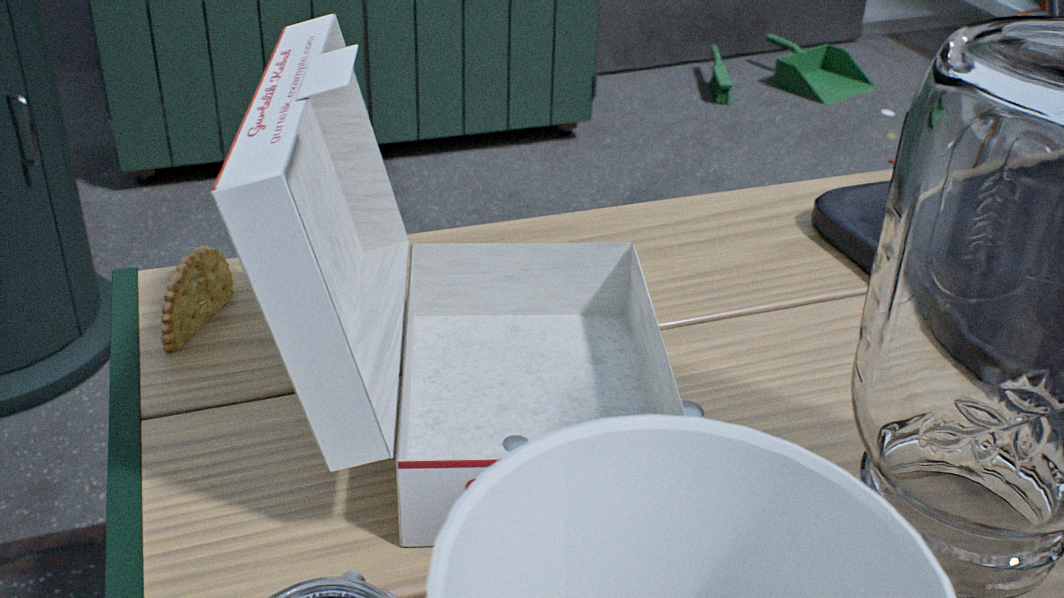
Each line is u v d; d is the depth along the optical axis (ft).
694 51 10.402
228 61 7.487
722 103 9.532
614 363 1.535
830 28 10.956
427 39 7.879
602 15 9.797
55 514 4.892
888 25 11.687
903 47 11.068
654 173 8.248
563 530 0.710
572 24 8.195
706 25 10.316
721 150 8.660
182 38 7.310
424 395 1.459
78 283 5.756
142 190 7.792
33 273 5.411
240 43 7.453
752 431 0.684
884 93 9.882
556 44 8.234
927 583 0.586
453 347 1.561
